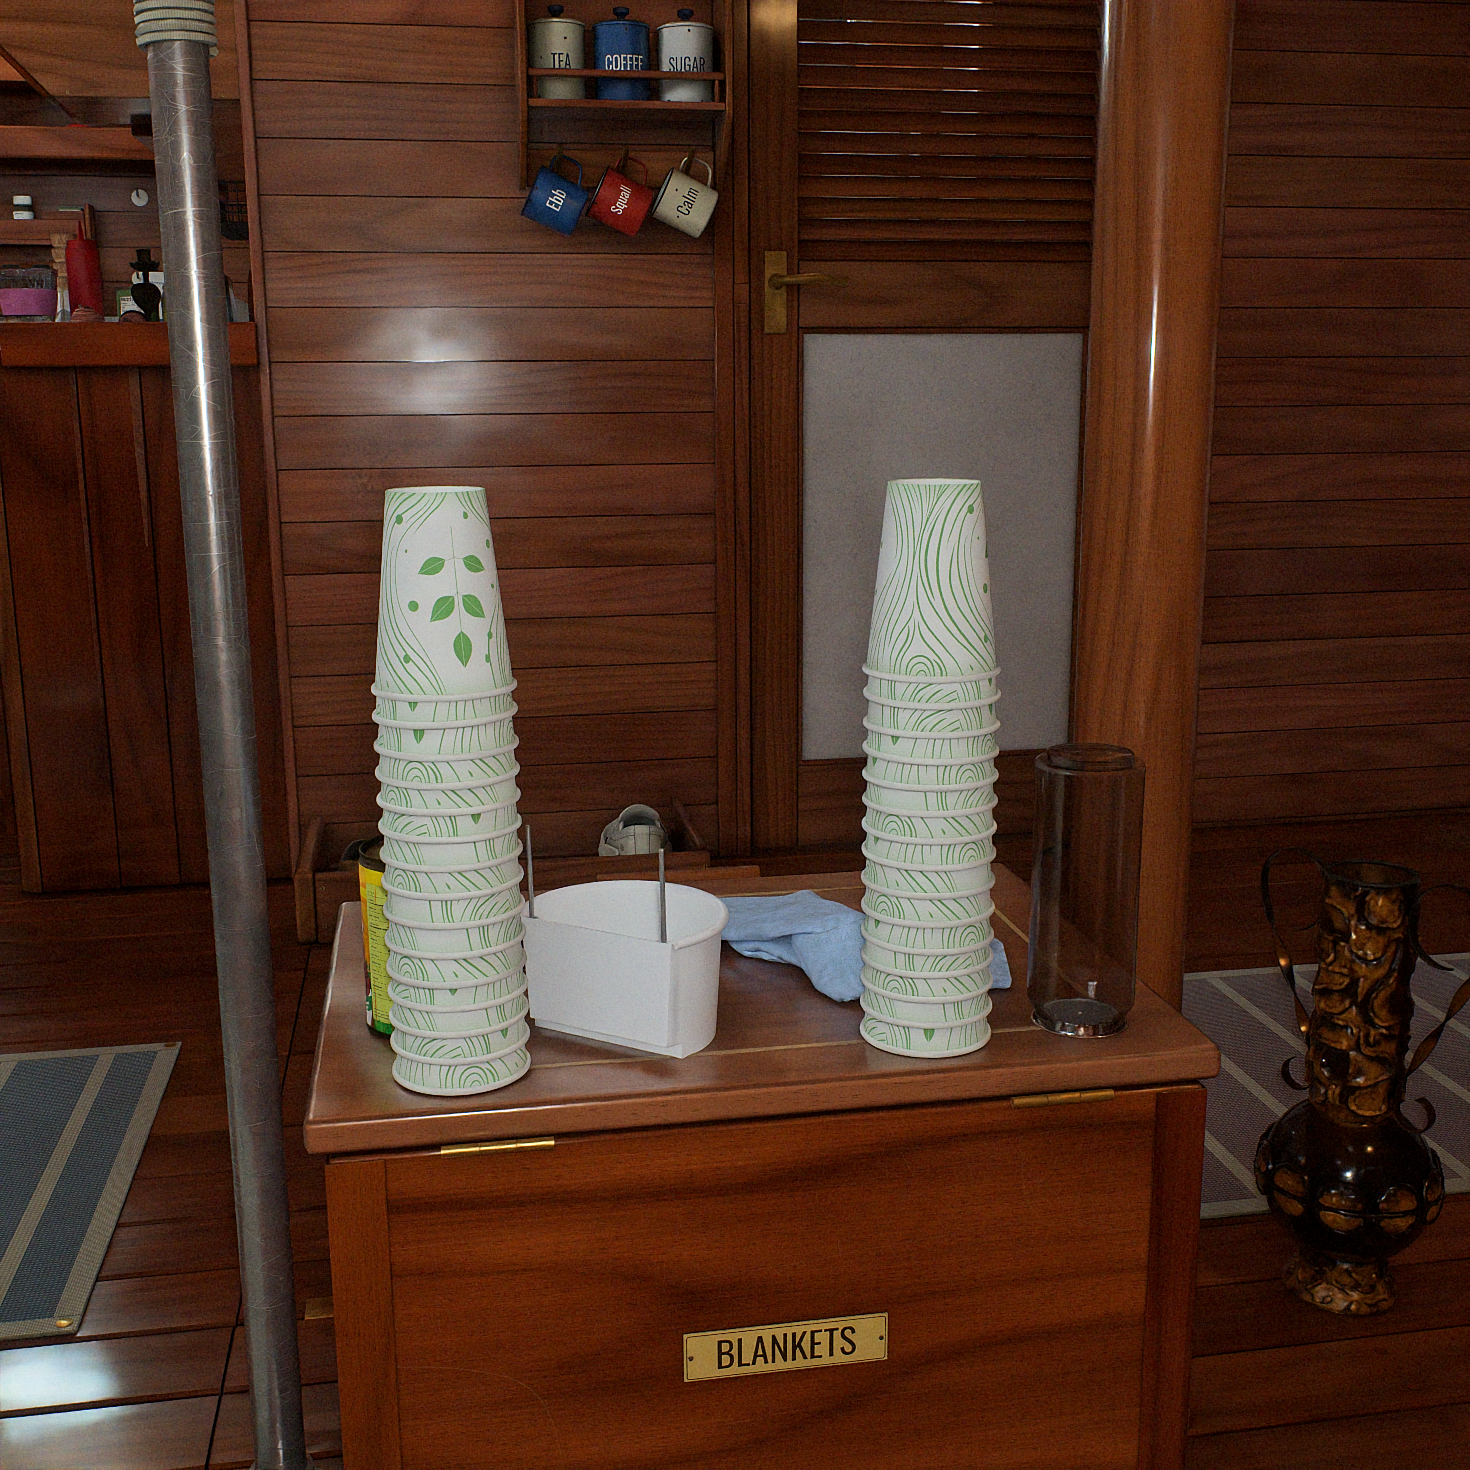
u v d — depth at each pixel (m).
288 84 2.661
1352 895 1.496
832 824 3.093
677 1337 0.966
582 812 3.000
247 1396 1.448
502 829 0.913
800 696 3.033
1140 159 1.167
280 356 2.745
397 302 2.760
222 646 1.140
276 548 2.802
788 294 2.874
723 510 2.920
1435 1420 1.404
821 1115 0.956
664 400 2.872
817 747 3.067
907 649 0.932
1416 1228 1.528
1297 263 3.024
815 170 2.842
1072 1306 1.010
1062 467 3.039
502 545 2.875
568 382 2.837
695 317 2.852
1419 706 3.259
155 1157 1.893
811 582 2.999
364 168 2.707
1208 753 3.198
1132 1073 0.984
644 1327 0.961
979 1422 1.016
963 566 0.925
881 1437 1.005
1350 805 3.277
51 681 2.790
